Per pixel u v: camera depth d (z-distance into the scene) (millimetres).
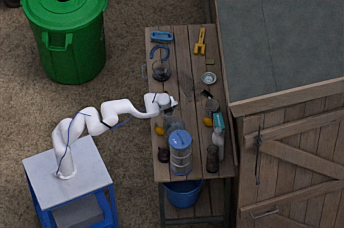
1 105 6880
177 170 5528
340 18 4513
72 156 5807
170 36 6191
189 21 7400
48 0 6545
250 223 5291
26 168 5752
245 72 4474
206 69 6226
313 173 5092
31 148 6637
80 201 6076
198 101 5906
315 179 5152
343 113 4674
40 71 7083
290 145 4783
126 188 6424
